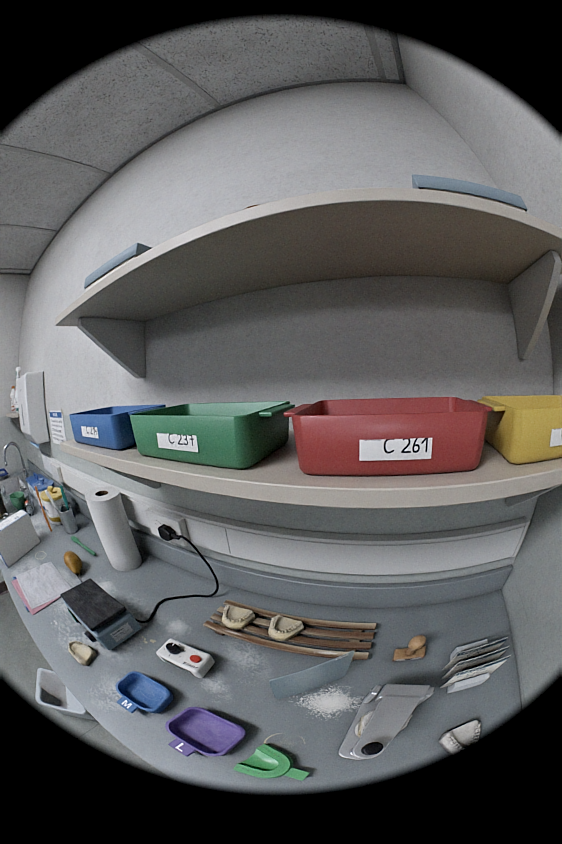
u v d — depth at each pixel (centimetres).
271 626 38.1
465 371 35.4
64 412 80.8
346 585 45.3
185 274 33.6
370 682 21.1
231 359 49.8
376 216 20.0
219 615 42.7
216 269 33.7
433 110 19.4
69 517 67.4
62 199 60.1
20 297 109.8
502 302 30.5
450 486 18.1
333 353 43.2
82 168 46.6
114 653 23.3
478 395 34.9
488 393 34.1
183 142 48.9
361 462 22.9
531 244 13.6
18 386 86.0
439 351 36.8
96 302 35.1
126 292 35.0
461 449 19.6
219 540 52.9
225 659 30.5
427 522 39.9
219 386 51.4
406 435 21.2
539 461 16.2
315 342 44.0
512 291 27.5
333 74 21.1
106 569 53.5
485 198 15.2
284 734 10.5
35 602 24.4
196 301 48.3
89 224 69.4
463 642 21.8
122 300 38.2
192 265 30.9
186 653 27.8
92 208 69.4
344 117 31.6
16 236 59.3
